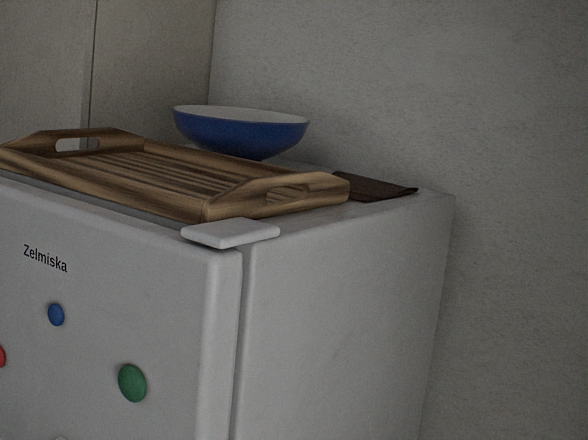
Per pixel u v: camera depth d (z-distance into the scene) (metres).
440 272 1.252
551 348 1.207
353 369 1.062
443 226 1.223
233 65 1.523
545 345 1.212
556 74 1.154
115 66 1.348
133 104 1.403
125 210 0.924
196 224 0.853
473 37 1.227
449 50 1.254
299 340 0.926
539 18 1.159
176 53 1.467
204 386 0.795
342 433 1.077
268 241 0.832
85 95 1.308
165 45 1.438
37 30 1.371
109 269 0.857
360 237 0.999
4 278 0.985
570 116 1.149
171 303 0.804
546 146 1.177
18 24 1.404
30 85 1.399
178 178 1.091
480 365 1.284
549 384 1.214
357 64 1.359
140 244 0.822
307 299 0.921
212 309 0.777
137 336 0.842
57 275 0.915
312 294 0.929
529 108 1.186
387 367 1.156
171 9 1.431
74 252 0.891
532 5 1.162
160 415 0.836
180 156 1.251
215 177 1.129
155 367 0.831
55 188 1.001
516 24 1.182
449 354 1.316
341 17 1.367
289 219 0.938
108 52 1.328
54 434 0.962
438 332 1.324
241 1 1.494
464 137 1.257
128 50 1.365
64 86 1.328
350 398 1.074
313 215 0.975
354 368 1.064
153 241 0.812
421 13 1.275
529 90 1.183
